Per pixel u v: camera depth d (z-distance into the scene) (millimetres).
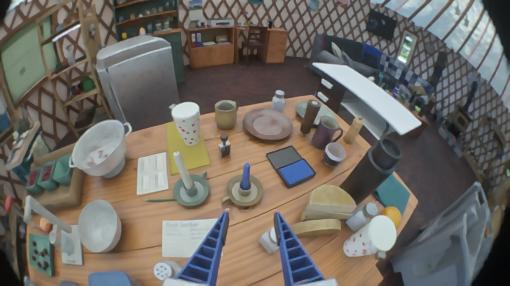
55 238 161
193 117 485
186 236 348
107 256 253
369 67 3114
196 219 387
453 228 253
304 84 2777
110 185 416
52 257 144
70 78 1365
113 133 497
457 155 1633
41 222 187
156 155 528
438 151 1703
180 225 368
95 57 1201
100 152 466
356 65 2922
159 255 299
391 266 639
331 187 390
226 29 2942
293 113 758
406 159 1558
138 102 1252
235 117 627
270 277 287
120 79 1024
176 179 470
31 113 820
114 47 1076
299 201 441
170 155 531
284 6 3130
